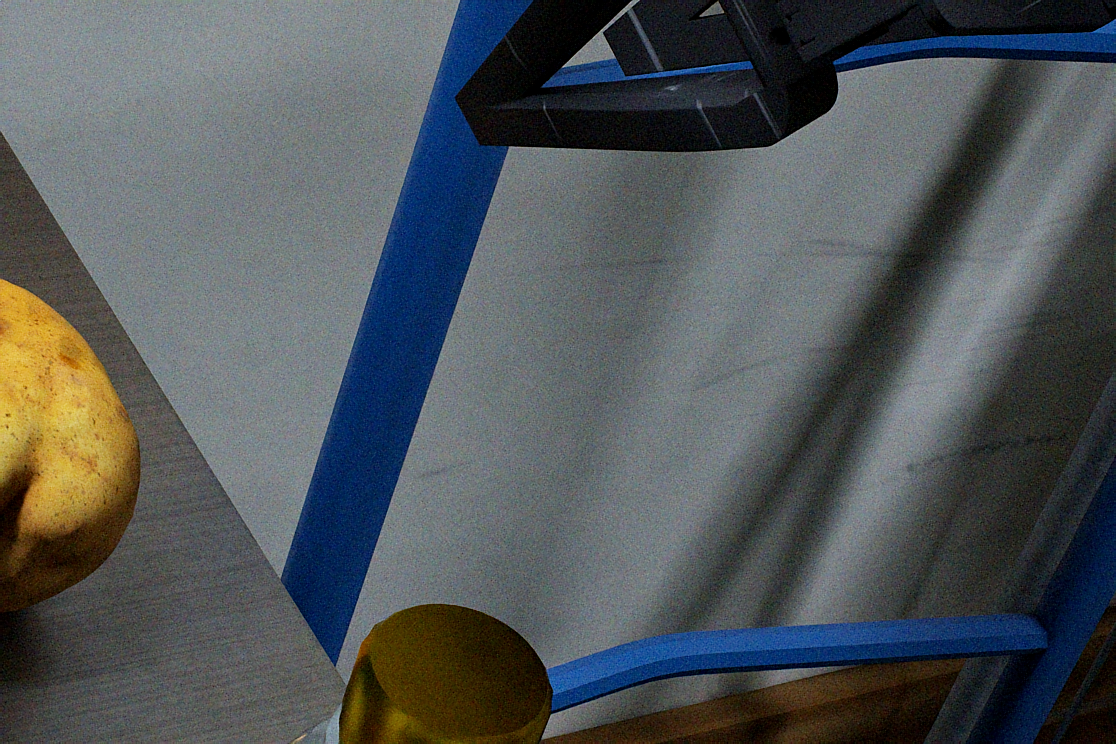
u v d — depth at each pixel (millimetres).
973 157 1324
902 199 1318
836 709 1547
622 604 1421
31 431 651
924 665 1581
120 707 680
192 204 1101
